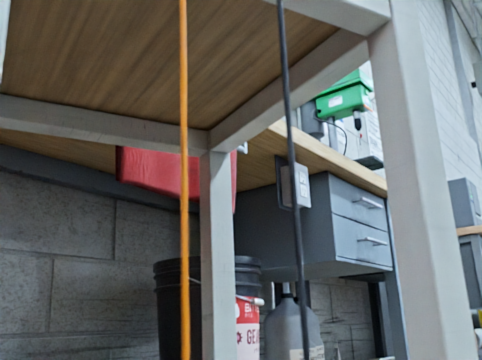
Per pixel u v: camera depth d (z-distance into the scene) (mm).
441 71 6390
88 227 1451
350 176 1616
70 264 1378
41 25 517
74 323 1349
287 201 1344
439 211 425
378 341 2814
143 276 1583
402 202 436
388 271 1836
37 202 1335
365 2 459
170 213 1744
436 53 6357
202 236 772
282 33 337
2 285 1211
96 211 1486
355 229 1616
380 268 1732
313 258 1504
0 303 1198
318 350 1764
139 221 1618
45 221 1342
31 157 1268
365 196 1750
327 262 1506
